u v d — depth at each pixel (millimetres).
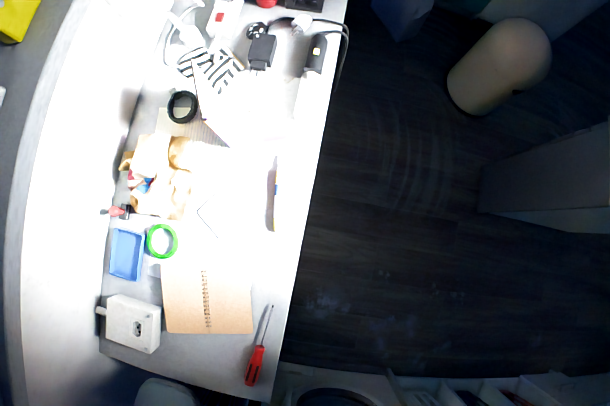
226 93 604
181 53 609
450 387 1262
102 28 420
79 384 500
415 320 1472
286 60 607
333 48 608
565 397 1039
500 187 1294
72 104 410
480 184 1493
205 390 1352
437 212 1494
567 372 1449
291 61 607
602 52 1543
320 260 1486
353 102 1516
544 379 1277
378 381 1279
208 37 610
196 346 584
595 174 709
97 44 423
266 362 583
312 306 1477
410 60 1527
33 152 192
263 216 594
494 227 1490
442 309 1474
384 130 1510
